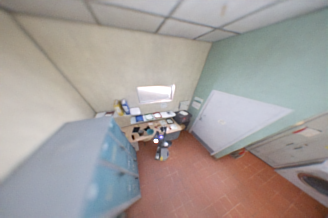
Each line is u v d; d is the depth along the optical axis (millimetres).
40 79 703
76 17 672
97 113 1483
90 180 403
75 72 978
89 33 803
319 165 1190
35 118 598
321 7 537
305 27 615
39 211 315
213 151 1888
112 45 916
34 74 669
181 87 1692
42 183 390
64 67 917
